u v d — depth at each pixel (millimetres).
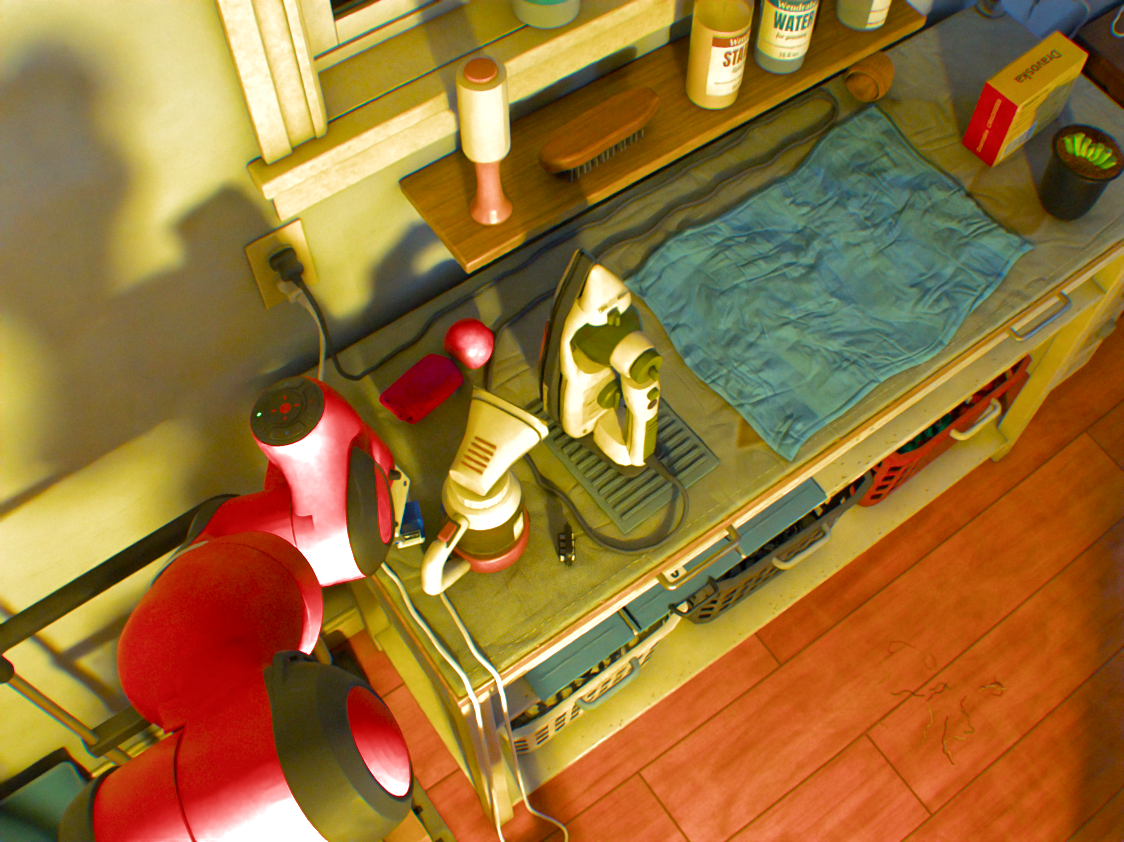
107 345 1234
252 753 618
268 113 1111
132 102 1021
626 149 1361
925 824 2051
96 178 1059
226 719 640
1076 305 1867
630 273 1529
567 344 1239
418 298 1537
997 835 2042
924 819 2055
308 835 614
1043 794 2078
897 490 2271
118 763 1566
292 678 647
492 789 1649
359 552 992
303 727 617
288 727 618
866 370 1461
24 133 971
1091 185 1505
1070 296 1876
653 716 2140
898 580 2278
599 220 1562
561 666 1557
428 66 1235
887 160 1632
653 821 2049
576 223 1567
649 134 1373
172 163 1105
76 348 1207
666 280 1521
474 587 1317
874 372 1462
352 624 2161
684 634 2123
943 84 1712
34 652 1585
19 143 975
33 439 1267
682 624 2132
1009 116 1547
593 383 1301
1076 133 1534
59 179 1032
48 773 1794
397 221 1390
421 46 1249
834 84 1704
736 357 1468
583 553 1339
